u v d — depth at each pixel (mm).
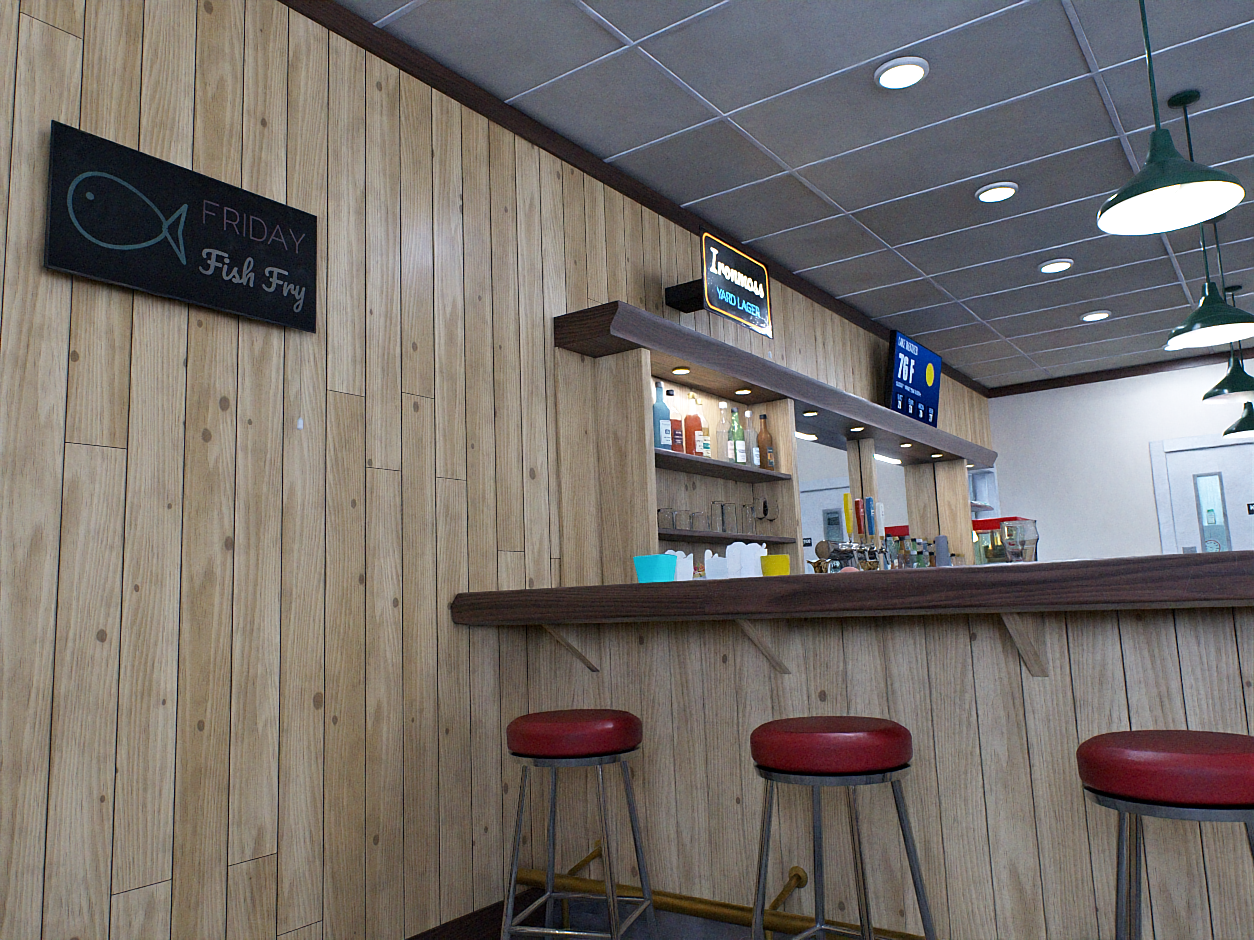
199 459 2370
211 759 2304
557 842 3193
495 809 3061
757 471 4321
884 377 6582
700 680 2930
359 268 2863
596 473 3683
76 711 2068
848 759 1961
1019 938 2335
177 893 2200
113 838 2102
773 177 4206
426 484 2982
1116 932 1837
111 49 2309
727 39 3168
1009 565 2054
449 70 3266
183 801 2236
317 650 2585
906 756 2027
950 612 2165
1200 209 2391
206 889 2257
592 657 3129
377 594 2774
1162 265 5599
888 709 2583
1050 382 8508
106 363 2209
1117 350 7593
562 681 3247
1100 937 2233
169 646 2253
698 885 2867
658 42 3169
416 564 2910
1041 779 2340
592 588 2707
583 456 3627
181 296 2324
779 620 2728
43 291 2114
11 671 1974
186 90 2461
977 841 2413
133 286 2225
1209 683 2155
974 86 3525
